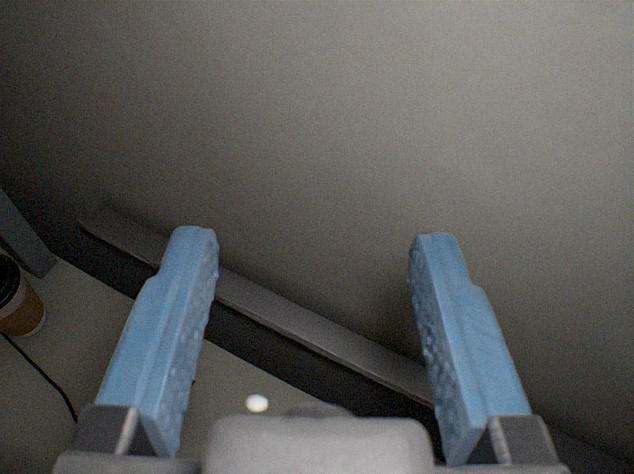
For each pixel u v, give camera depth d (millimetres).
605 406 339
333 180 280
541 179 208
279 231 360
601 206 203
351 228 311
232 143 298
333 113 237
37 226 714
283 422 50
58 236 697
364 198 280
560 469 63
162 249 469
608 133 175
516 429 74
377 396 574
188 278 105
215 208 379
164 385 83
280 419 51
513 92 182
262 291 455
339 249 339
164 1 228
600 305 254
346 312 420
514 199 225
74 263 788
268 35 217
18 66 348
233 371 479
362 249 325
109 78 304
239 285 456
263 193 328
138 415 77
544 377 347
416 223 275
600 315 261
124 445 71
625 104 163
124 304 505
